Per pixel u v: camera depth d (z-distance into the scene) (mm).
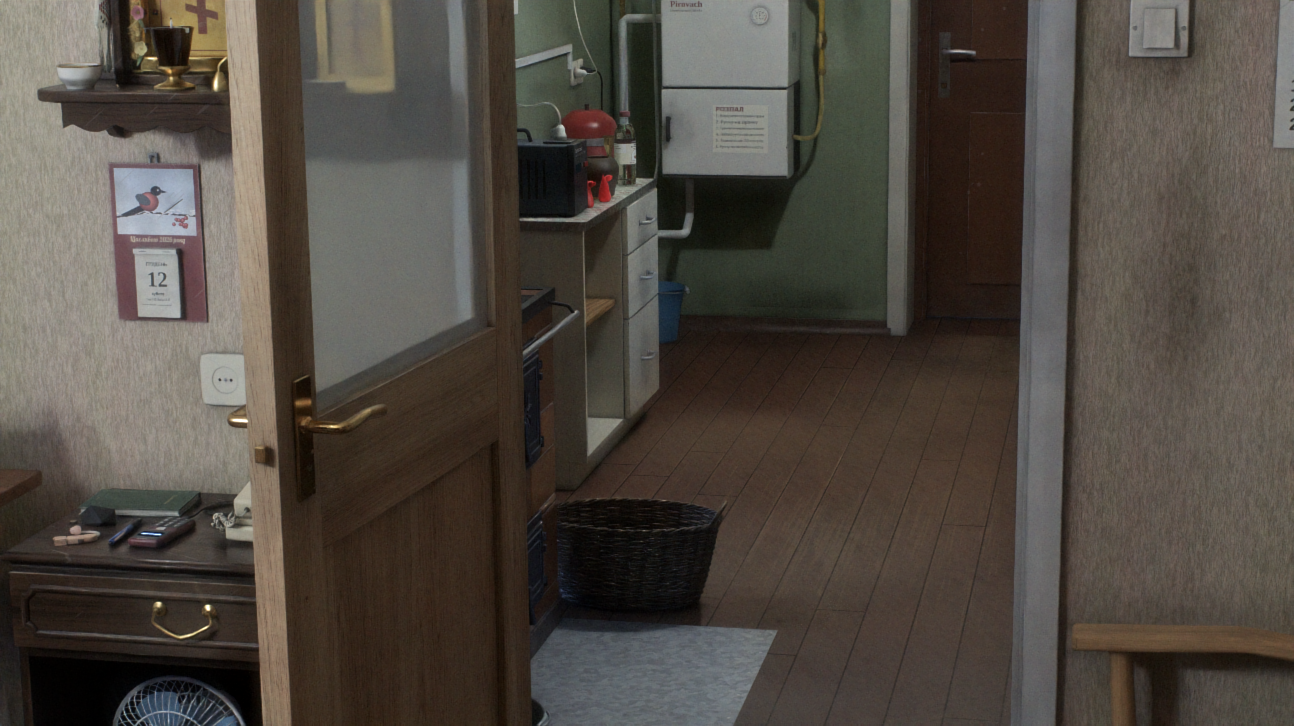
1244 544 3179
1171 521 3195
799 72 8065
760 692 4597
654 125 8240
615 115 8264
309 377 2653
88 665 3415
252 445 2606
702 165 7915
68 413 3537
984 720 4427
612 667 4751
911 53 8041
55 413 3542
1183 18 3034
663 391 7349
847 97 8065
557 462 6153
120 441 3528
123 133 3413
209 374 3460
